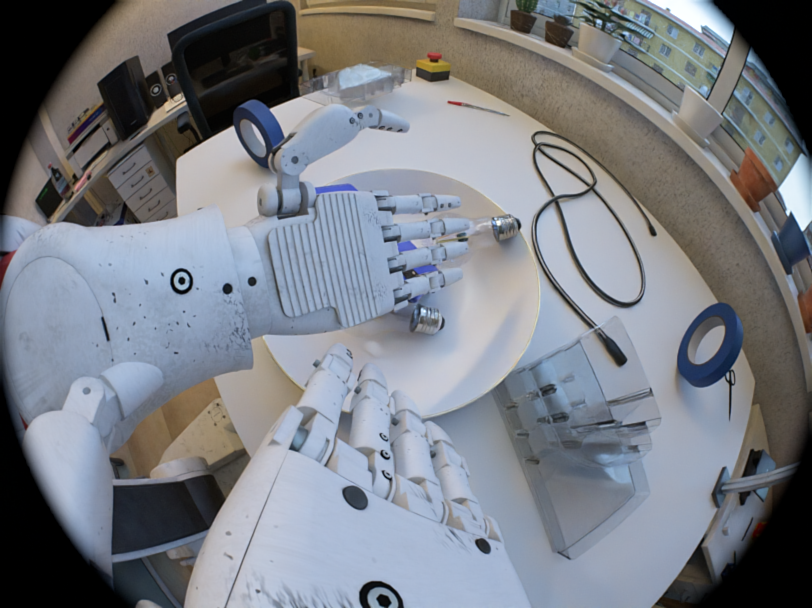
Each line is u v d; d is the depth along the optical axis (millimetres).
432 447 111
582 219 384
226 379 247
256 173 395
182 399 912
